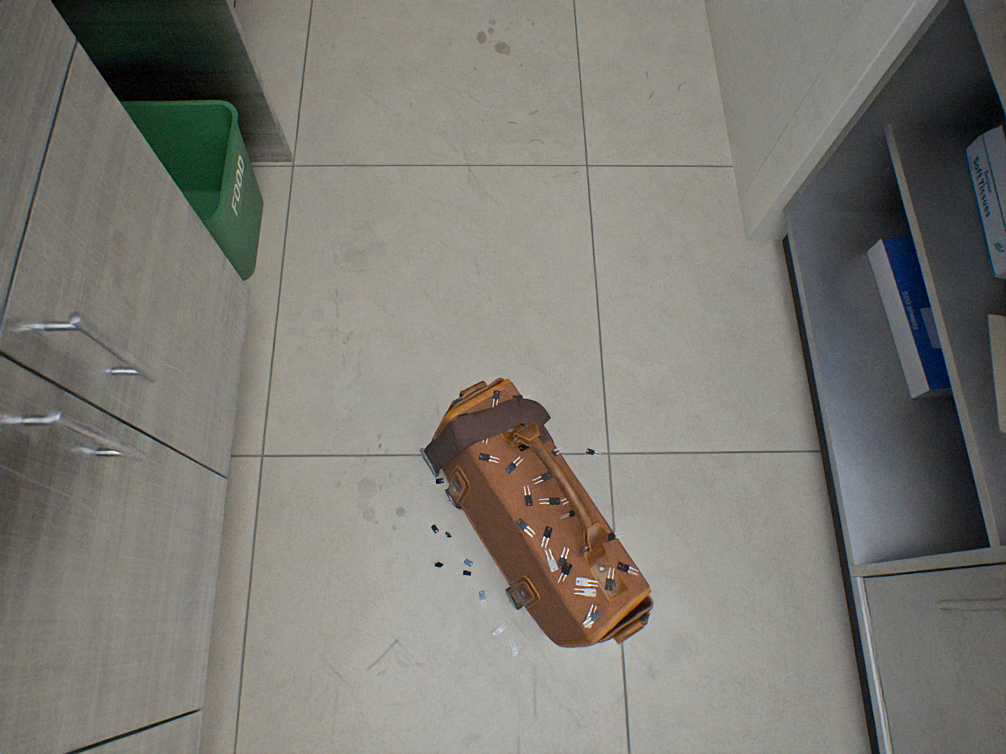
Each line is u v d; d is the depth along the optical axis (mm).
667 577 1212
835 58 1078
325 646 1164
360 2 1674
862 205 1298
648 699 1143
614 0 1689
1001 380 918
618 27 1658
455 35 1640
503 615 1186
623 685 1150
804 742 1122
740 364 1356
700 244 1449
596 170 1510
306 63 1604
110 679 736
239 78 1264
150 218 841
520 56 1620
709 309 1396
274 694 1137
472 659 1161
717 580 1211
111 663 739
